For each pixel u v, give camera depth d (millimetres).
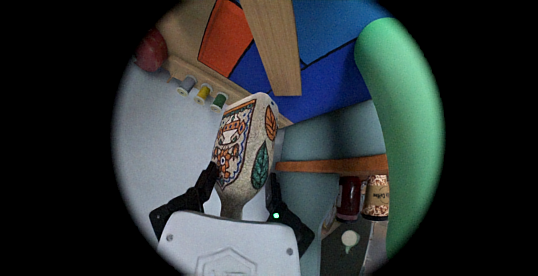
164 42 104
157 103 173
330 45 113
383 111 62
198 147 235
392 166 51
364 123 213
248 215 284
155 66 120
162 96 182
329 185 232
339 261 266
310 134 328
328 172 234
